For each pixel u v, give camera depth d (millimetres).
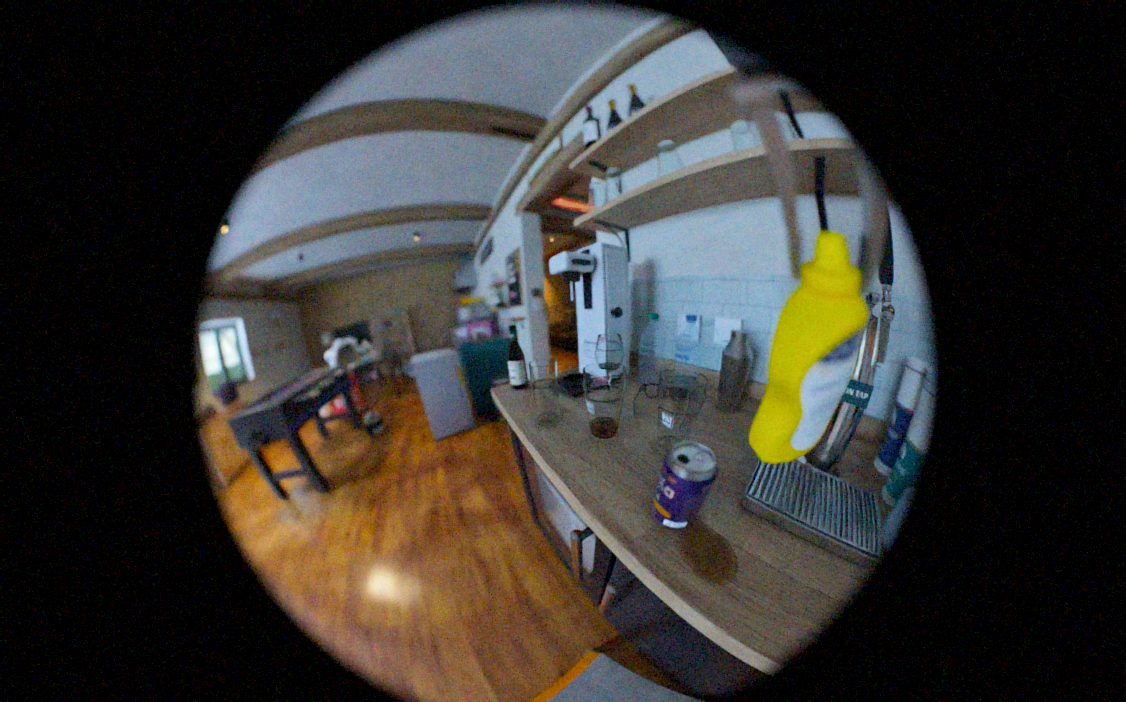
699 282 563
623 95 436
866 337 108
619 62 288
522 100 678
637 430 432
